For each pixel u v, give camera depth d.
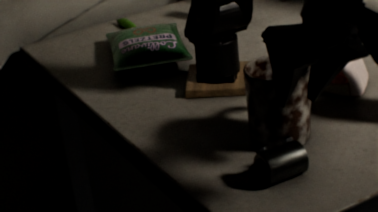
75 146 1.401
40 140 1.455
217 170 0.918
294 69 0.791
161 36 1.217
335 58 0.846
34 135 1.445
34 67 1.295
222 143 0.975
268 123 0.925
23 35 1.364
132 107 1.089
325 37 0.778
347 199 0.837
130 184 1.595
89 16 1.417
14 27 1.350
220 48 1.076
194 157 0.950
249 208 0.842
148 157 0.962
